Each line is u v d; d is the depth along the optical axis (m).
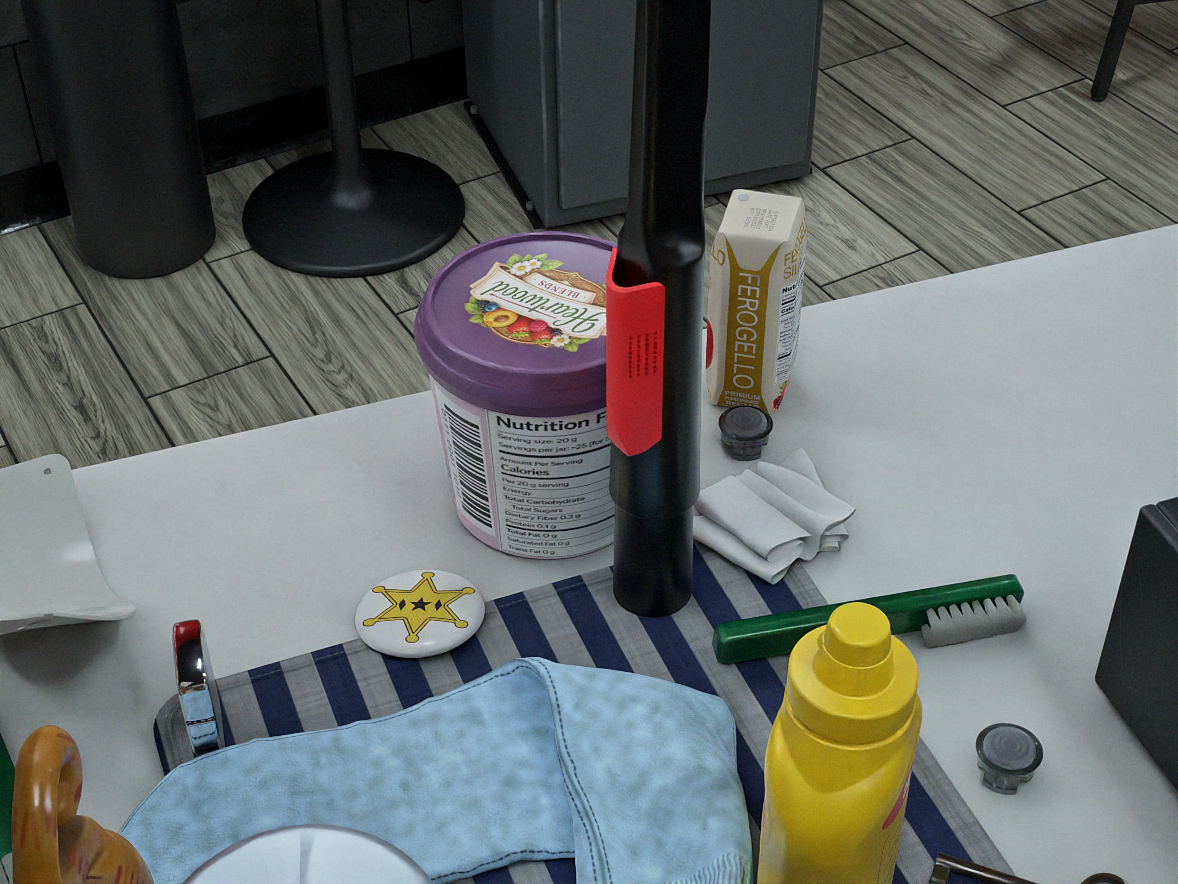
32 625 0.696
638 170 0.635
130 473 0.855
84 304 2.513
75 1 2.266
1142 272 0.971
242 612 0.784
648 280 0.658
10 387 2.370
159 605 0.788
